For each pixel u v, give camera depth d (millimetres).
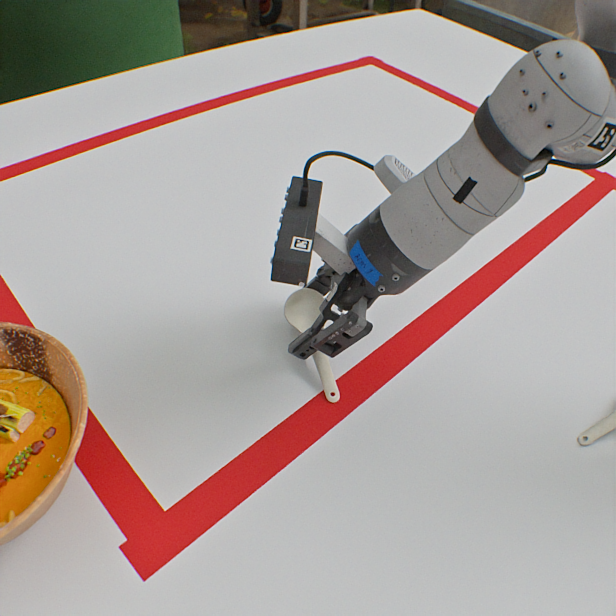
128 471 425
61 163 716
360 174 773
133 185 696
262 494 429
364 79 1022
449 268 651
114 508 402
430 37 1265
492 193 379
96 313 536
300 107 904
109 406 464
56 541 377
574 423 515
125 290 563
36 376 403
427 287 623
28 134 761
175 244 623
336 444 470
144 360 504
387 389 517
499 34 1557
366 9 3509
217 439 458
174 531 397
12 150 727
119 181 699
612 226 769
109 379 484
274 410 486
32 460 356
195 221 656
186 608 360
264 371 514
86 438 439
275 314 566
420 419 498
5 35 926
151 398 476
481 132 361
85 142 759
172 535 395
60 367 387
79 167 713
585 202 805
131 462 431
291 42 1129
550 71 314
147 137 785
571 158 372
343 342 460
